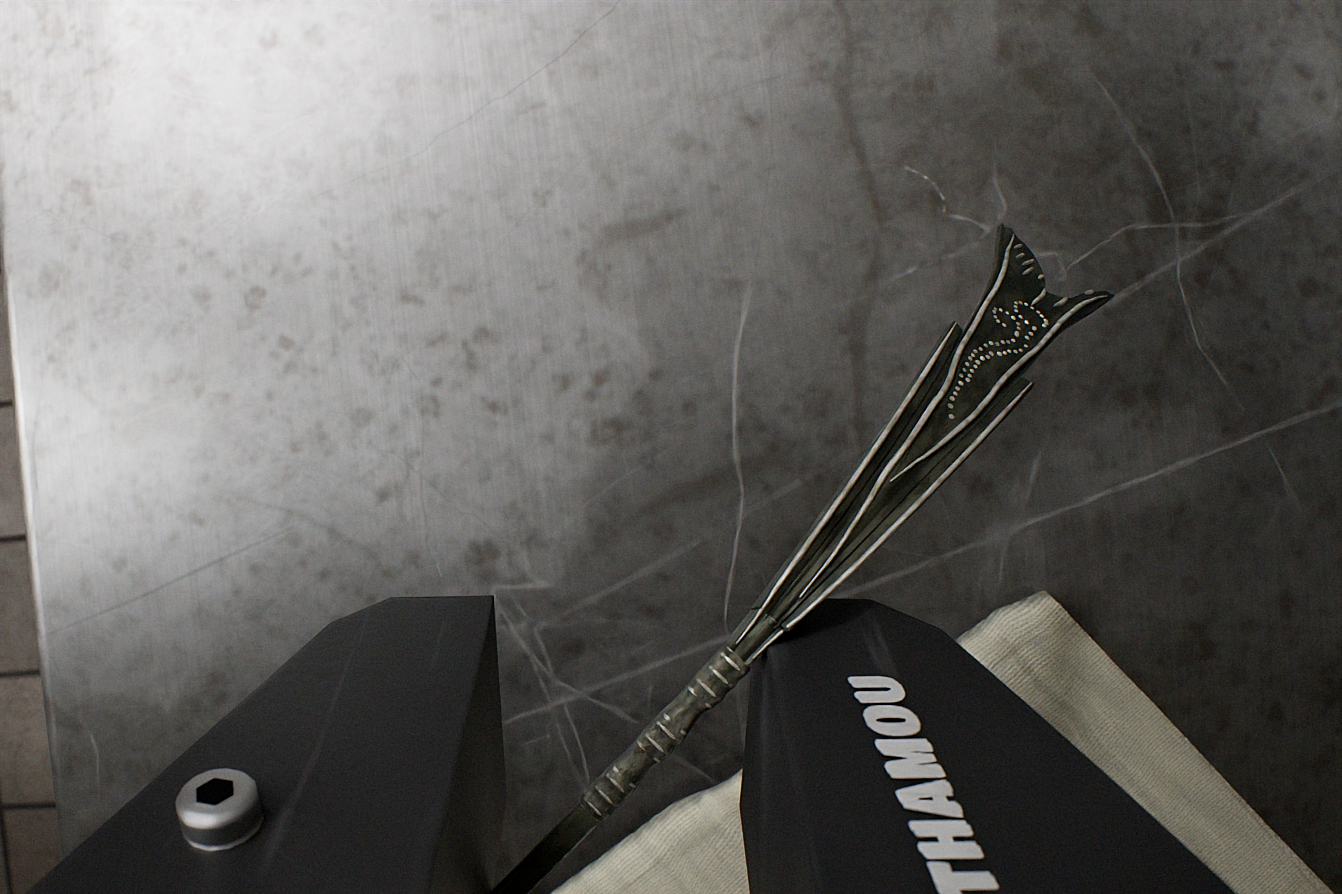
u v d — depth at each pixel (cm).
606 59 17.5
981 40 16.1
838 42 16.6
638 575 17.8
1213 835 15.5
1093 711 15.8
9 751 121.5
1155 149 15.6
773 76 16.9
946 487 16.6
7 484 120.1
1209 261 15.5
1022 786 6.8
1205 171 15.4
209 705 19.6
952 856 6.3
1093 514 16.1
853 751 7.3
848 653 8.4
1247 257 15.3
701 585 17.5
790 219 17.0
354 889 6.7
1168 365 15.7
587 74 17.6
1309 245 15.1
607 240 17.6
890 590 16.9
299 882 6.9
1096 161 15.8
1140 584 16.0
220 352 19.2
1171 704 15.9
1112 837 6.2
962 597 16.6
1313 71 14.9
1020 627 16.0
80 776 20.2
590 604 18.0
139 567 19.8
